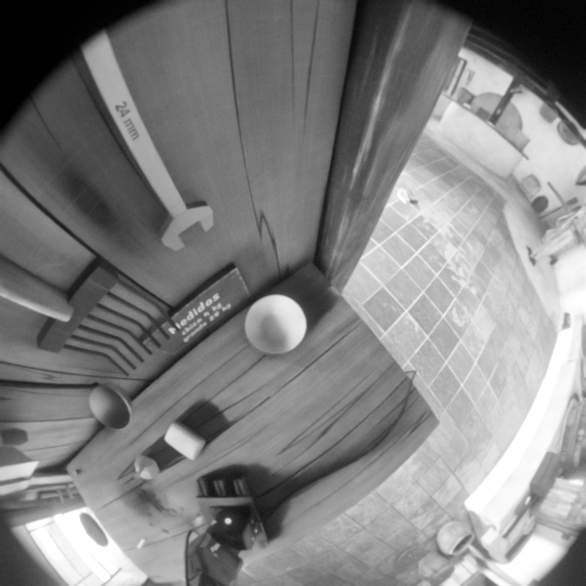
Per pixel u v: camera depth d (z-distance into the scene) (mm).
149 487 321
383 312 1338
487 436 1094
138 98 53
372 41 59
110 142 67
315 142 192
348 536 924
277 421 383
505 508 546
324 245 438
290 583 767
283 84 103
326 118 162
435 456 1079
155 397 383
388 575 761
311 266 470
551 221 1786
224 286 317
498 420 1124
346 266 546
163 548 263
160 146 99
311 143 190
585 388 643
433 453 1086
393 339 1292
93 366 220
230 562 170
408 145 205
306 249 436
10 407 82
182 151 117
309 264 471
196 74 62
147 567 221
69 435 254
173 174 130
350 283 1384
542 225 2005
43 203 54
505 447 1050
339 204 304
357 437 376
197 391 392
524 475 631
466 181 1920
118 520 269
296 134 168
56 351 117
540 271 1601
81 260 117
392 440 374
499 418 1129
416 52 52
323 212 354
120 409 279
